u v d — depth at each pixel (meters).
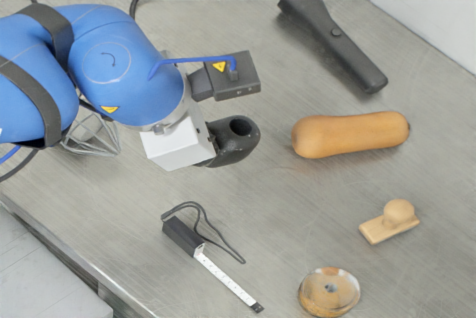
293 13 1.573
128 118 1.158
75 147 1.540
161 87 1.130
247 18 1.608
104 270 1.491
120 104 1.126
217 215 1.517
